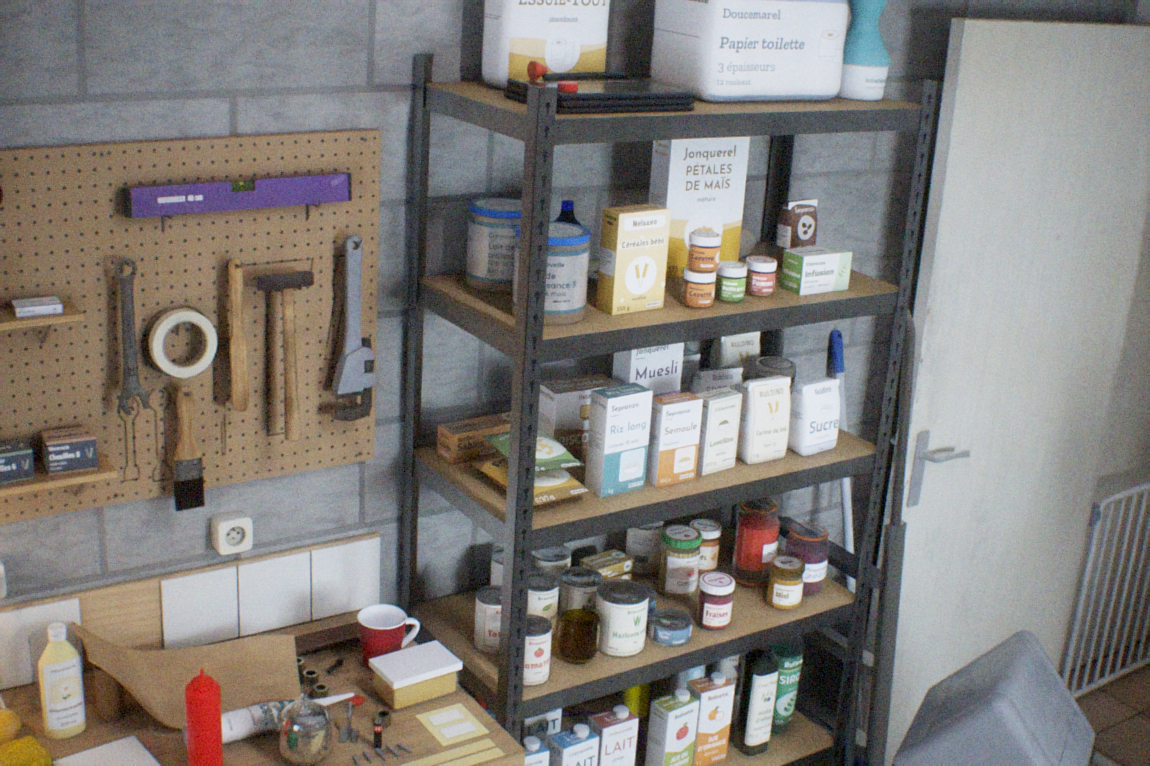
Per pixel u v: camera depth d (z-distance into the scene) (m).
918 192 2.723
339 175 2.440
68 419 2.327
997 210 3.252
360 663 2.594
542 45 2.465
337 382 2.538
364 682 2.533
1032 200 3.321
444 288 2.584
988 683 2.774
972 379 3.385
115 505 2.451
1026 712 2.704
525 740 2.710
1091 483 3.860
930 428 3.342
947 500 3.471
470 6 2.547
